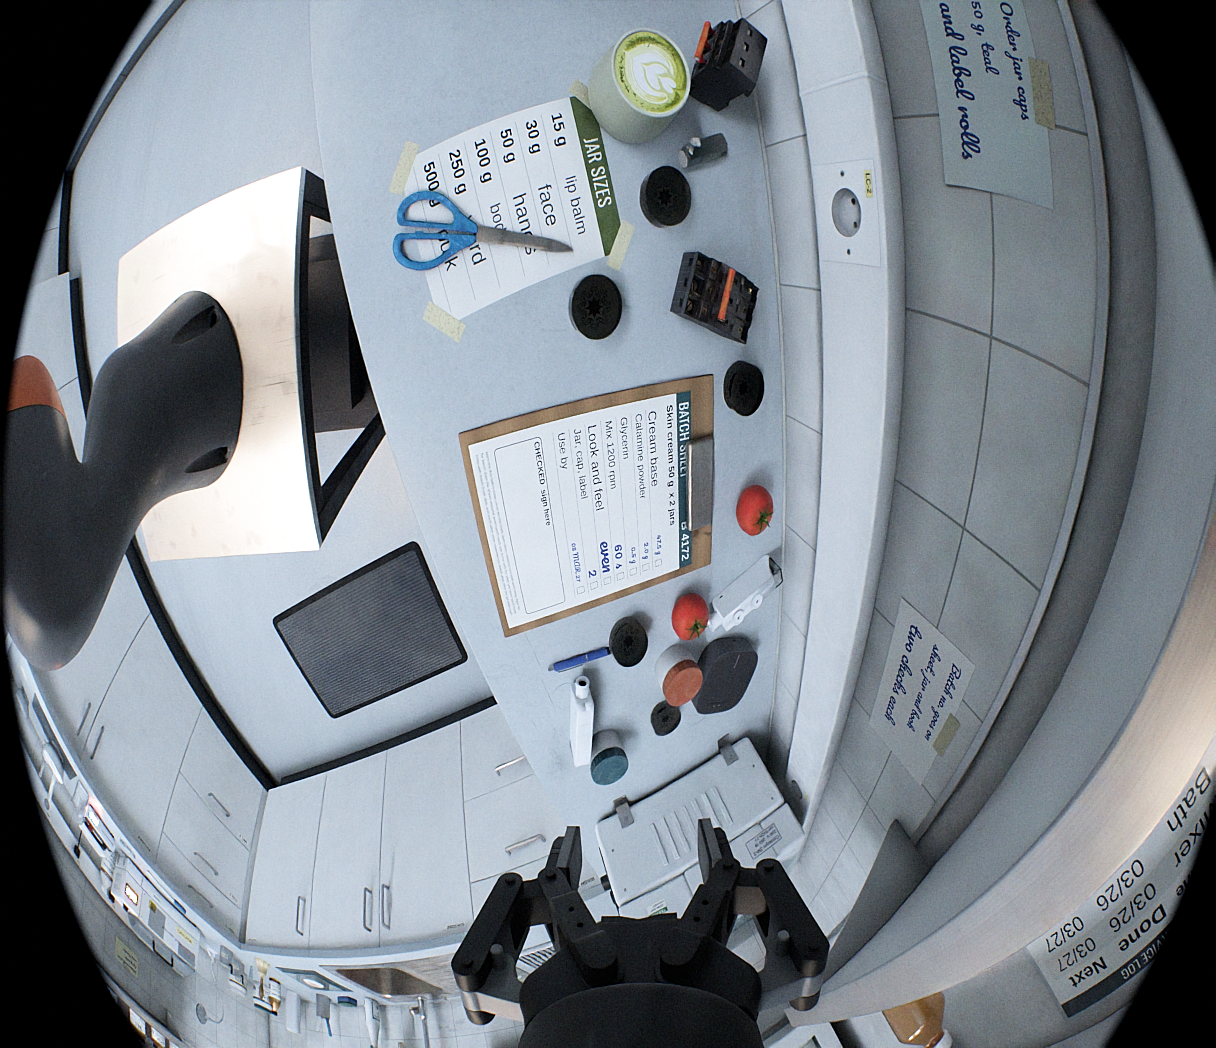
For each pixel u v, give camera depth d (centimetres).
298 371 38.3
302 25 44.3
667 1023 5.9
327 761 146.2
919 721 38.1
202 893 54.6
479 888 97.9
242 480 38.4
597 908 95.6
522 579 47.4
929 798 36.8
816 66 22.2
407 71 22.7
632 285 39.8
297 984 77.3
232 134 48.5
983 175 15.2
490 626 48.9
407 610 136.4
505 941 11.5
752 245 42.3
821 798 66.4
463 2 21.2
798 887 87.0
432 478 39.6
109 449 11.3
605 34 27.5
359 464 67.7
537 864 102.9
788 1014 34.3
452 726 147.7
